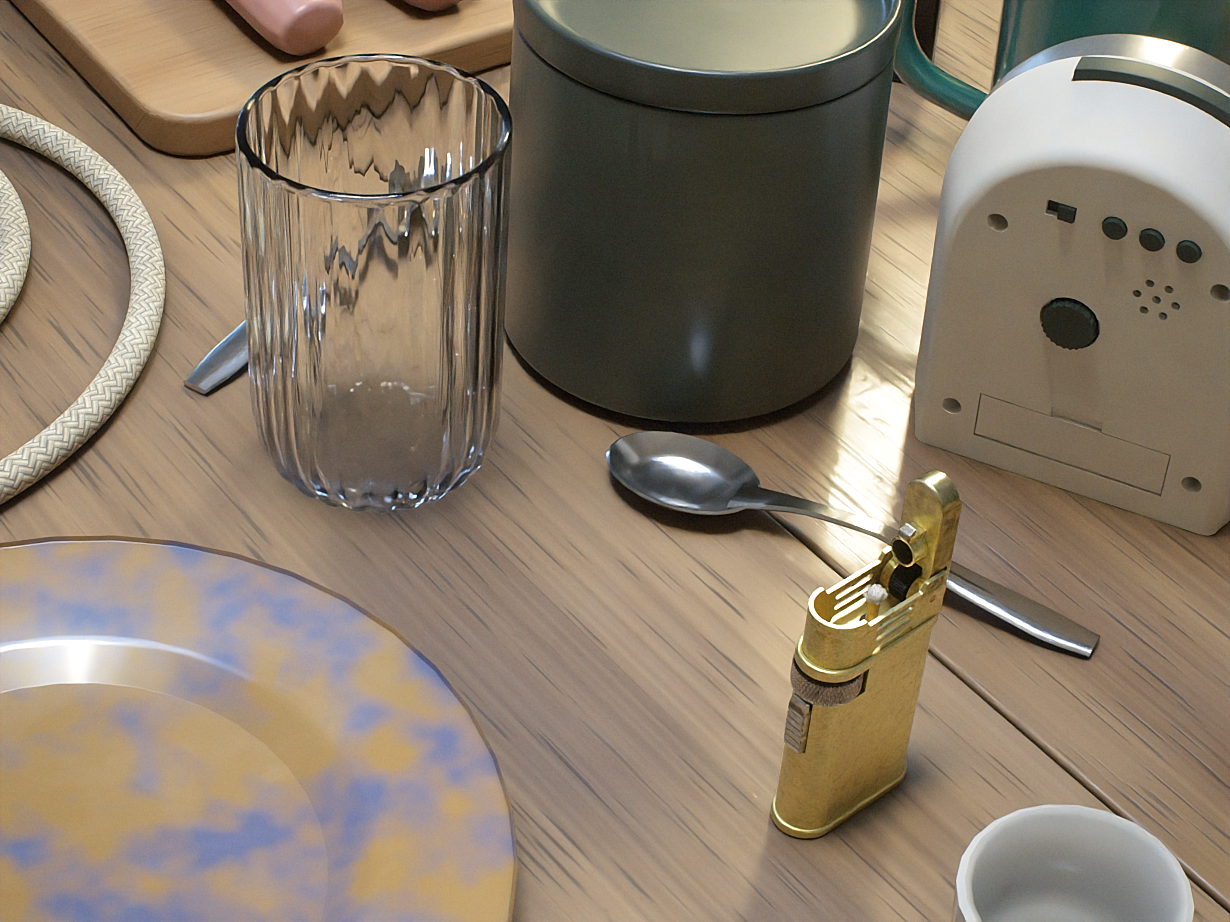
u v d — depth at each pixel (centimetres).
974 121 60.0
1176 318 58.2
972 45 81.4
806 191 60.2
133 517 60.5
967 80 79.5
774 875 52.8
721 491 62.3
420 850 50.9
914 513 50.6
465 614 58.6
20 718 54.0
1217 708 57.5
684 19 60.9
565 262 62.2
